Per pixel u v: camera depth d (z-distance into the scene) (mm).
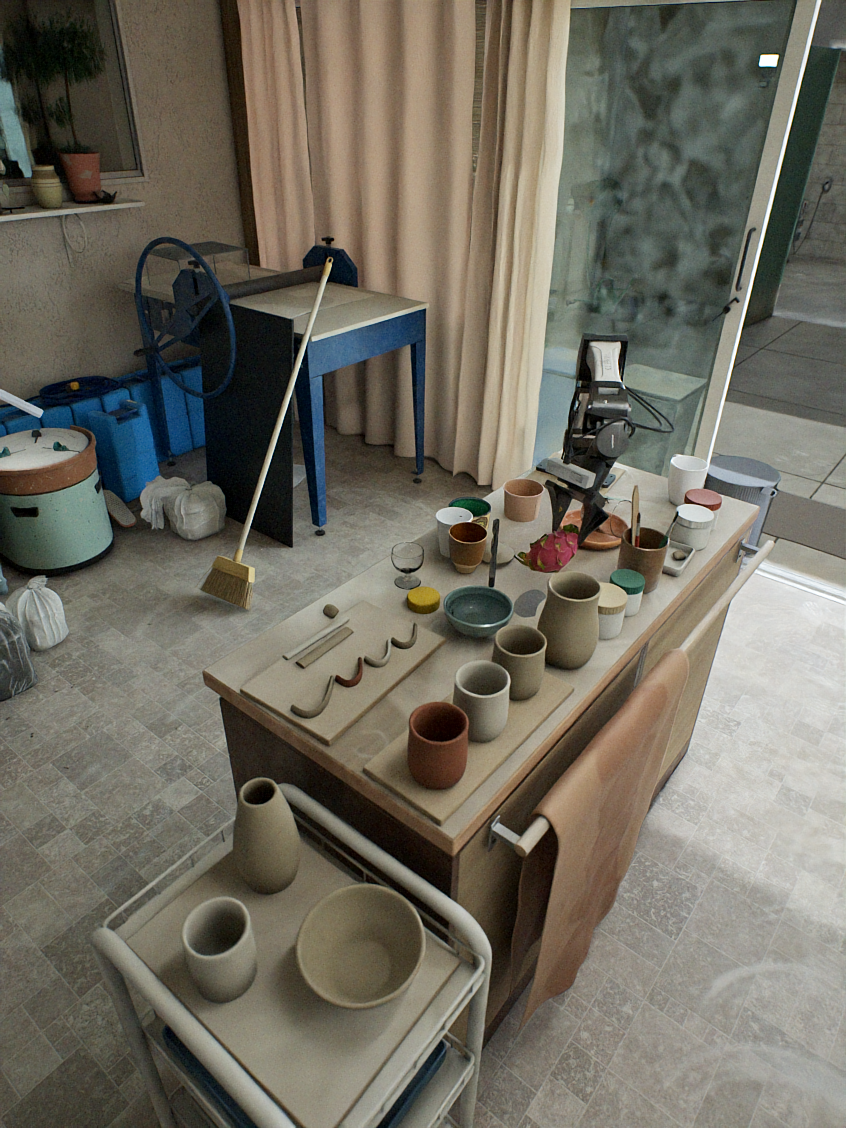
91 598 2930
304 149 3636
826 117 8525
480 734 1133
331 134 3446
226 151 3997
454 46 2905
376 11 3086
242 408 3172
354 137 3468
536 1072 1544
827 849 2009
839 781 2207
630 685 1477
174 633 2752
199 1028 884
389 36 3140
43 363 3633
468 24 2862
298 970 1002
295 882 1112
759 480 3114
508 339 3276
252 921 1060
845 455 4199
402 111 3159
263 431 3133
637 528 1425
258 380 3050
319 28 3353
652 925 1819
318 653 1314
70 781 2166
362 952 1013
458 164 3116
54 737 2309
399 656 1322
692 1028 1621
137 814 2072
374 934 1025
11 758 2236
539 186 3025
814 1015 1647
